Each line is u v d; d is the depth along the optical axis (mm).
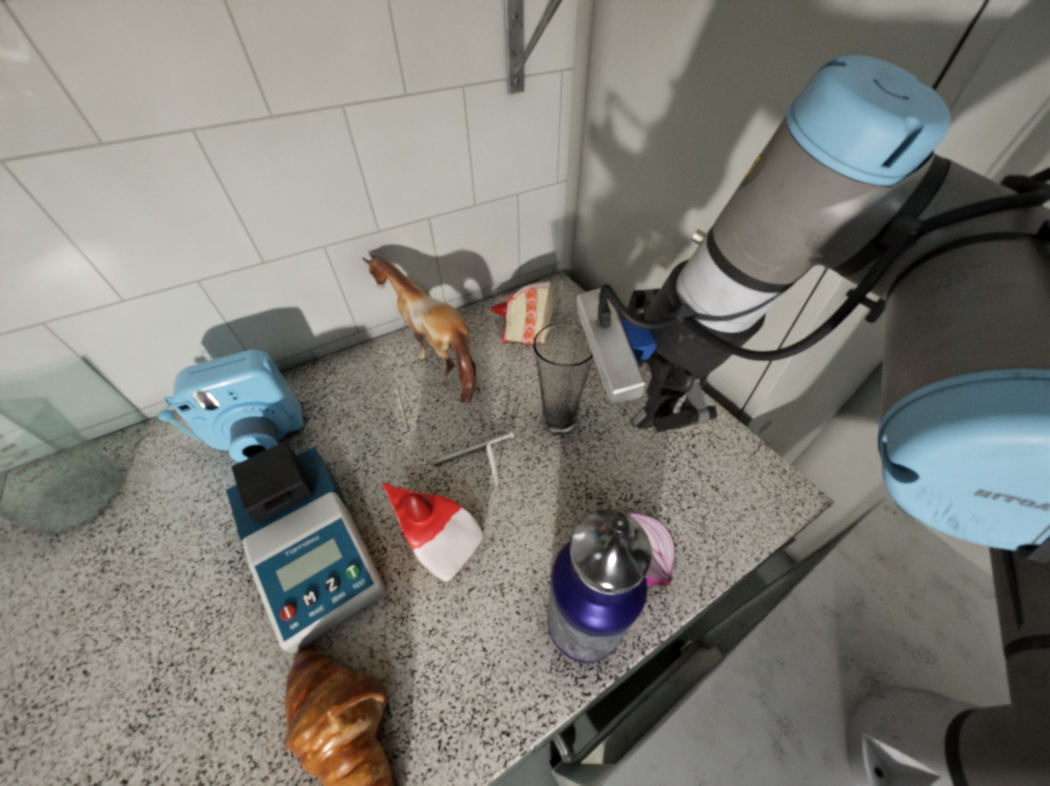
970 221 187
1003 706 276
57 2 337
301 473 453
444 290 713
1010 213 184
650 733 358
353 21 437
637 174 600
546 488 520
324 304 617
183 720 371
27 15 333
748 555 467
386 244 608
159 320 518
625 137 592
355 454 552
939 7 301
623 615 298
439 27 478
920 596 427
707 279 268
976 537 144
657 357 372
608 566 257
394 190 566
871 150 179
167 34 377
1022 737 245
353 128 497
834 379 731
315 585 409
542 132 624
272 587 403
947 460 131
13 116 361
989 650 396
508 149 614
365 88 478
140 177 427
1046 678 246
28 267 426
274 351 623
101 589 442
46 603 433
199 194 461
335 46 442
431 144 553
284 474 439
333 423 584
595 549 261
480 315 739
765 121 429
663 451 555
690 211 549
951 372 138
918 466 137
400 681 390
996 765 252
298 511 446
